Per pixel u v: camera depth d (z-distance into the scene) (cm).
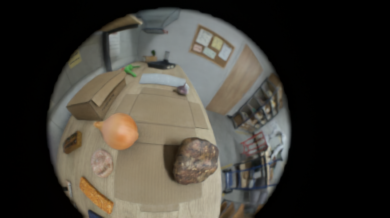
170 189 12.5
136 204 9.1
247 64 44.4
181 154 12.8
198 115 26.4
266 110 81.8
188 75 105.4
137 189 11.1
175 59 80.3
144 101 24.5
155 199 10.6
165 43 55.4
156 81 34.0
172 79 37.7
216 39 33.4
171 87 34.3
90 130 14.6
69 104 7.2
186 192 12.5
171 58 78.9
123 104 22.0
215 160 13.5
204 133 22.8
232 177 95.5
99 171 9.9
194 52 65.2
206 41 42.8
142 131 18.5
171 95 29.6
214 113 186.4
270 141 98.8
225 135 151.2
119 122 10.3
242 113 152.0
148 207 9.2
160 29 20.7
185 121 23.3
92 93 11.2
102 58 19.7
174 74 49.0
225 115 195.0
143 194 10.8
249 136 192.5
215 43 40.7
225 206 54.7
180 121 22.8
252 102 120.8
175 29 32.8
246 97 115.3
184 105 27.6
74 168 6.7
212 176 15.6
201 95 143.1
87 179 7.7
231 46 32.3
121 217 5.6
